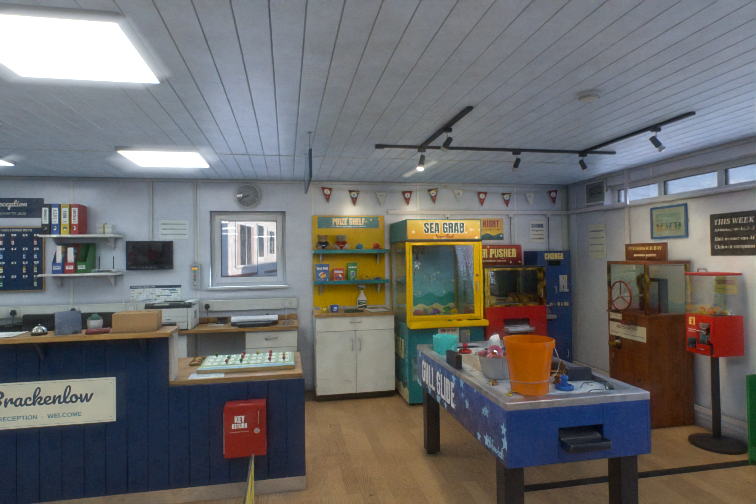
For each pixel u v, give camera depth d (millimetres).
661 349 4022
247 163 4288
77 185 4852
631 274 4791
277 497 2942
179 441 2894
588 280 5522
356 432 4010
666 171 4375
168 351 2901
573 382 2651
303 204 5286
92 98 2506
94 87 2355
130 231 4939
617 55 2057
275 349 4738
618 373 4358
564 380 2512
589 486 3024
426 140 3518
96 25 1656
